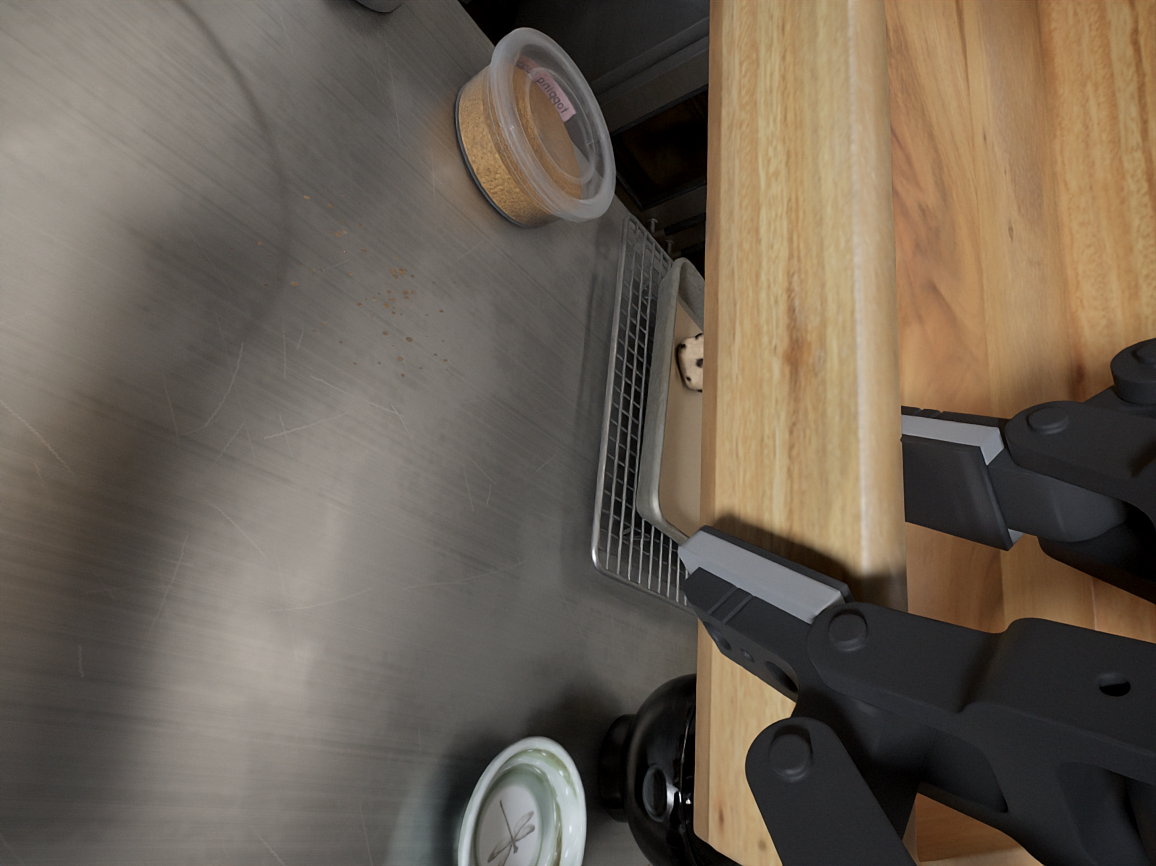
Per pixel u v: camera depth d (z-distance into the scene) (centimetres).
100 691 23.1
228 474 27.8
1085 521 10.6
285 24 33.6
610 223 57.0
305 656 29.2
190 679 25.4
